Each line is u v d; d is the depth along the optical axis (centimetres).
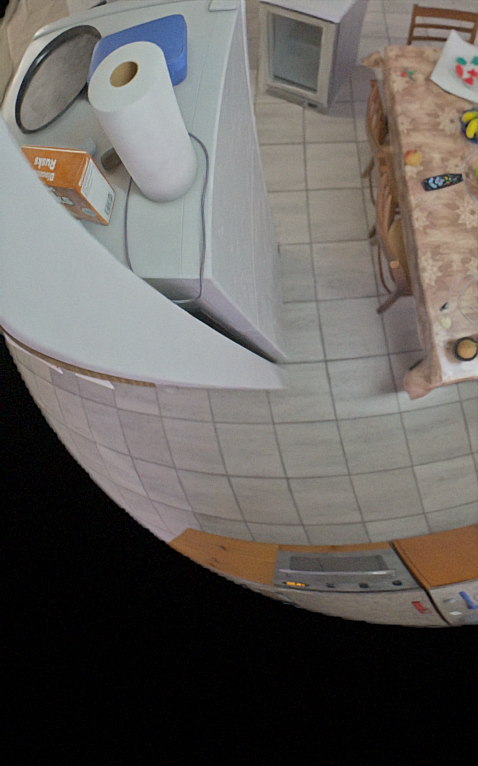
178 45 57.4
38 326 11.1
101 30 63.0
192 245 50.5
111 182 50.4
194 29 69.0
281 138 261.2
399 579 89.7
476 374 144.9
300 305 213.6
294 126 268.1
